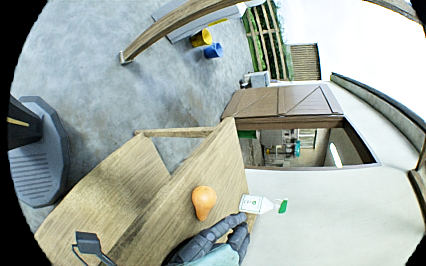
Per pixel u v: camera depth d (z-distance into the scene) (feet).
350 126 4.396
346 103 6.217
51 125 0.806
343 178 2.490
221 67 8.041
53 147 0.831
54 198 0.664
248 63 13.905
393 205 1.061
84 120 1.867
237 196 2.147
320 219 1.902
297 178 3.062
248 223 2.237
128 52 2.389
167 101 4.345
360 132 3.680
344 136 9.959
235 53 10.375
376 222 1.108
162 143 4.141
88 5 1.022
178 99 4.836
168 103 4.390
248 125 7.317
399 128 2.634
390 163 1.944
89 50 1.667
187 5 1.526
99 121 2.244
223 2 1.425
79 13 0.915
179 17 1.675
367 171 2.260
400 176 1.408
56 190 0.735
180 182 1.015
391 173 1.701
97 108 2.177
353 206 1.754
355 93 7.131
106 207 1.721
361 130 3.746
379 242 0.715
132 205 2.327
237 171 2.152
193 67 5.575
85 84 1.796
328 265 1.014
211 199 1.038
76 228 0.895
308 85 7.763
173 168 4.521
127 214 2.141
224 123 1.877
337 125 5.397
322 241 1.485
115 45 2.322
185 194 1.053
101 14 1.547
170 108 4.482
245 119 7.211
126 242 0.499
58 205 0.722
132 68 2.989
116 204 1.961
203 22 3.412
